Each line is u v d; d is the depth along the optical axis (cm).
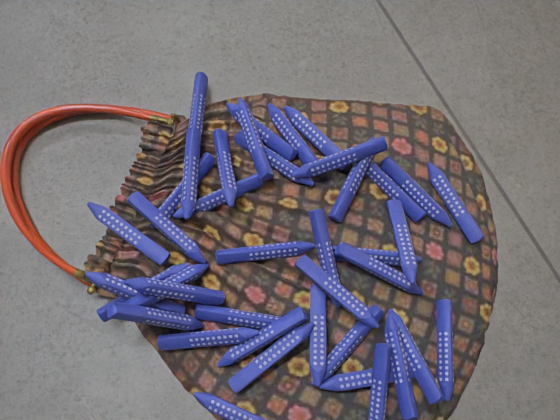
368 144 50.3
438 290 51.4
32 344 49.7
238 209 52.4
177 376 49.1
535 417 49.8
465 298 51.7
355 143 55.2
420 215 51.7
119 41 59.3
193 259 49.5
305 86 58.7
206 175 53.2
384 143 50.3
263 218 52.1
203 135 54.4
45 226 52.9
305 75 59.1
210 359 49.0
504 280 53.4
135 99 57.4
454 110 58.7
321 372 46.1
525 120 58.7
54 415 48.0
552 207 55.9
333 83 59.0
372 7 62.1
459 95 59.2
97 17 60.1
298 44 60.2
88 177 54.6
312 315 47.8
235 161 53.9
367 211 52.8
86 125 56.2
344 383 46.6
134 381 49.1
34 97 56.9
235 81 58.5
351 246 49.2
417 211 51.7
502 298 52.9
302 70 59.3
